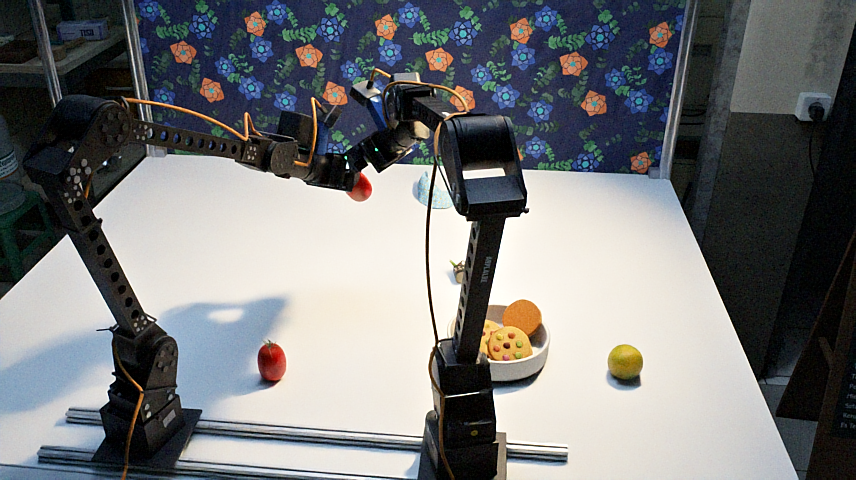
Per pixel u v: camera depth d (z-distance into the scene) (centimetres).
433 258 187.1
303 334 160.1
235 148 134.7
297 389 144.9
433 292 174.0
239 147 131.8
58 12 385.9
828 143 227.5
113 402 125.0
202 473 125.6
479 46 216.7
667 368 150.3
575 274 180.6
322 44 221.2
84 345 156.6
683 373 149.0
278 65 225.5
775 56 211.7
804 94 213.7
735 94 217.9
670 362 151.9
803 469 229.0
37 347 155.9
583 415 138.7
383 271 181.8
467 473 121.5
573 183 224.3
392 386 145.7
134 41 223.5
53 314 166.2
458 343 113.9
